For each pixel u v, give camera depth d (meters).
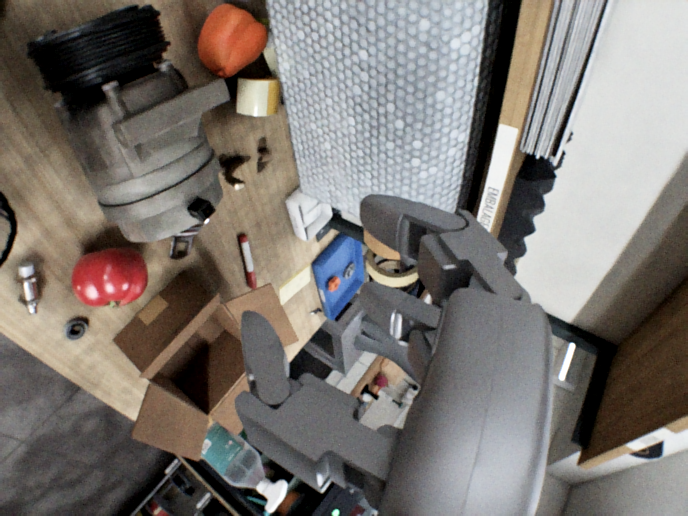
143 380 0.580
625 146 0.394
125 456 1.846
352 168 0.454
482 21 0.269
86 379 0.479
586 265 0.537
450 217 0.158
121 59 0.255
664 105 0.339
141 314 0.519
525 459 0.076
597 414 0.525
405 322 0.200
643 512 1.249
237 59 0.409
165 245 0.520
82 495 1.660
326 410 0.113
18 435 1.253
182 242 0.540
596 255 0.515
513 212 0.353
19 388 1.201
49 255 0.376
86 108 0.264
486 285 0.121
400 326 0.199
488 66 0.304
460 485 0.076
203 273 0.610
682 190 0.378
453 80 0.305
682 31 0.290
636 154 0.391
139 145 0.274
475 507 0.073
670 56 0.309
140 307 0.522
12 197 0.320
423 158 0.367
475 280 0.127
